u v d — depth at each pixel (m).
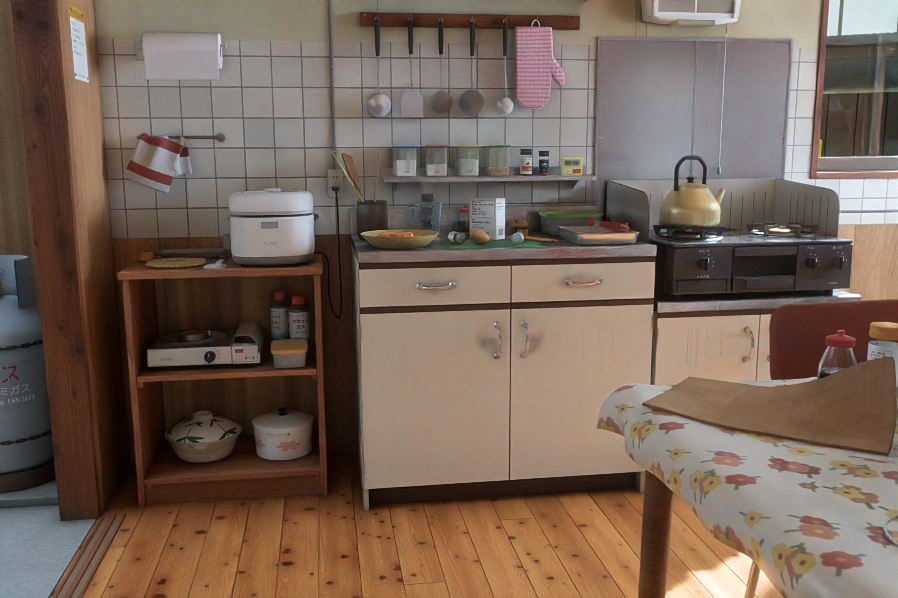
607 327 2.540
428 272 2.427
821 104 3.085
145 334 2.664
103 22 2.681
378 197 2.911
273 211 2.498
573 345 2.534
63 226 2.348
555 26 2.880
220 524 2.467
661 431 1.132
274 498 2.651
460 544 2.332
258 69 2.776
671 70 2.982
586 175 2.898
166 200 2.807
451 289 2.446
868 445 1.073
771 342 1.568
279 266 2.555
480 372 2.505
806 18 3.024
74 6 2.451
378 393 2.470
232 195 2.526
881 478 0.977
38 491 2.641
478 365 2.500
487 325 2.482
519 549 2.301
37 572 2.190
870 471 0.999
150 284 2.766
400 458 2.516
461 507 2.576
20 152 2.783
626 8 2.921
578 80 2.942
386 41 2.821
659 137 3.019
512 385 2.528
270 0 2.743
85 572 2.187
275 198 2.493
